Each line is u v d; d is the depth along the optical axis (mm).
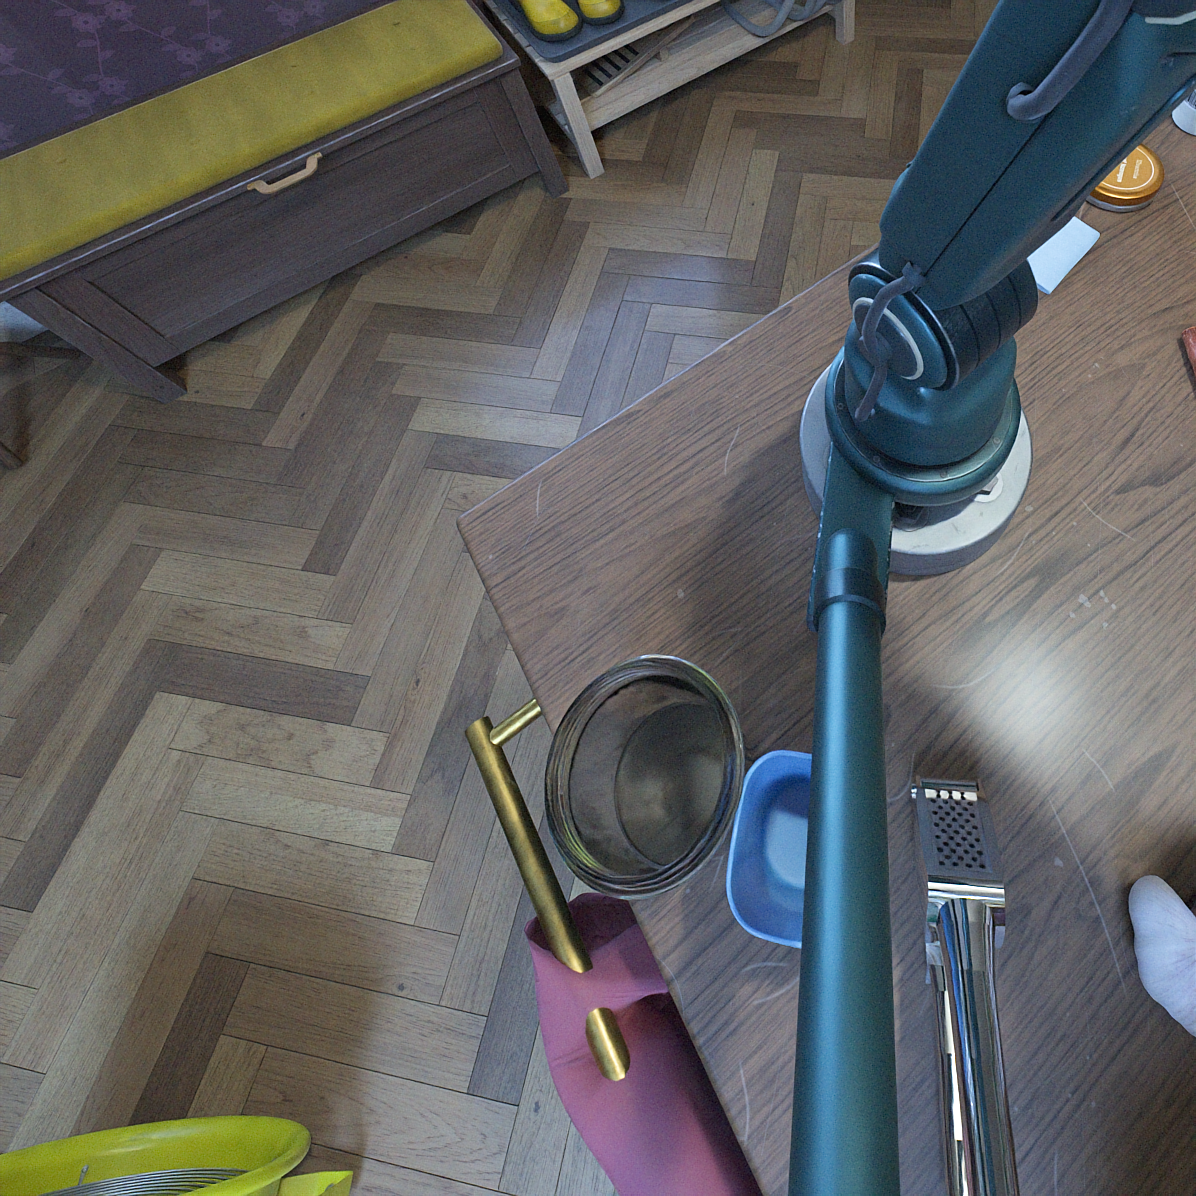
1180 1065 348
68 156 1391
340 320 1711
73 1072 1000
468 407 1565
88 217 1298
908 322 329
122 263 1378
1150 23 165
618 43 1734
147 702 1262
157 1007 1035
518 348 1645
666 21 1778
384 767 1191
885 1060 192
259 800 1173
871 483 429
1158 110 199
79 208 1310
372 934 1071
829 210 1840
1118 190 640
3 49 1397
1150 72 174
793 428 546
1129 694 438
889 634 462
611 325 1670
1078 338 580
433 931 1070
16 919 1099
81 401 1615
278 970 1052
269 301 1606
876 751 263
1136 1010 360
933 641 459
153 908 1099
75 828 1161
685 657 460
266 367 1645
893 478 419
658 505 517
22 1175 829
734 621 471
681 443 543
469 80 1538
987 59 205
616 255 1787
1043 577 478
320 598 1350
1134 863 392
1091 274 615
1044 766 419
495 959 1049
